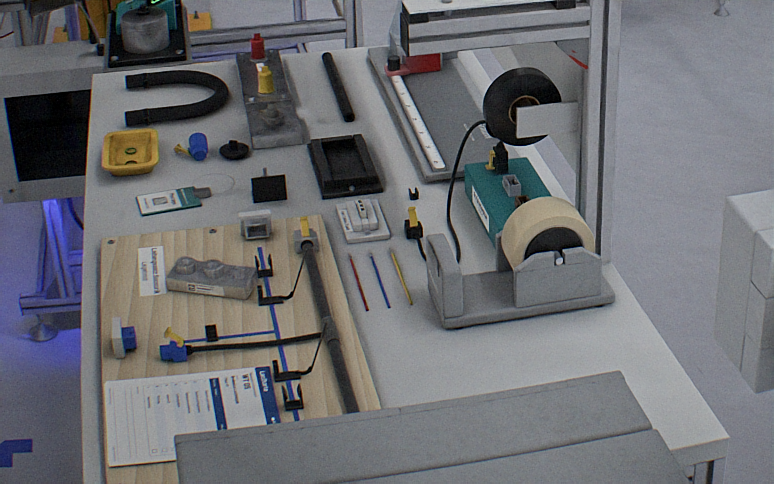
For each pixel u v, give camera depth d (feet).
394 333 4.885
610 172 5.277
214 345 4.583
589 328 4.975
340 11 9.568
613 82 5.127
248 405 4.302
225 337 4.697
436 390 4.557
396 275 5.281
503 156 5.817
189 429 4.140
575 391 3.862
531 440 3.630
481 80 7.198
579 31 4.993
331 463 3.476
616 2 5.001
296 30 9.212
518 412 3.753
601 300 5.098
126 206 5.683
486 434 3.647
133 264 5.132
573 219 4.997
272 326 4.793
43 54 8.392
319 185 5.930
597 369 4.721
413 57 7.065
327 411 4.324
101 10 14.178
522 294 4.960
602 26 5.019
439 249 4.966
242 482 3.360
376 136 6.495
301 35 9.274
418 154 6.198
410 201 5.879
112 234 5.439
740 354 3.358
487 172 5.862
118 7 7.794
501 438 3.633
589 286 5.052
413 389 4.555
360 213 5.593
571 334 4.932
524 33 4.917
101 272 5.054
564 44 4.999
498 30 4.920
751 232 3.225
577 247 5.000
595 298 5.085
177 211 5.674
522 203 5.550
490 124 5.264
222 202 5.779
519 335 4.913
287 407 4.301
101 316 4.755
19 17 8.481
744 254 3.278
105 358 4.491
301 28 9.219
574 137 5.451
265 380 4.449
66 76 8.189
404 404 4.468
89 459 3.997
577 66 5.313
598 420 3.730
